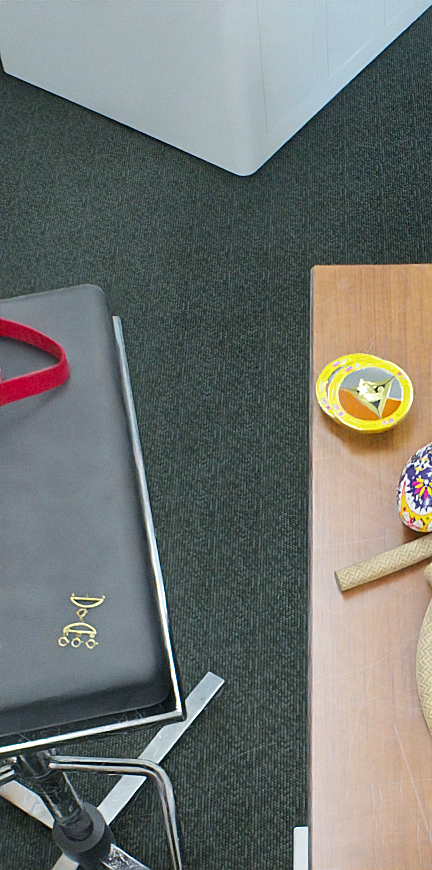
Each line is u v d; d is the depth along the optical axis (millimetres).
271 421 1884
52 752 1246
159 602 894
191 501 1808
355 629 687
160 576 906
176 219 2104
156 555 915
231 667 1673
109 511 868
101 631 819
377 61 2331
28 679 801
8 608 827
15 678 801
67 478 881
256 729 1627
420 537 718
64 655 810
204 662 1676
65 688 802
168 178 2157
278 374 1931
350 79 2279
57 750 1263
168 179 2155
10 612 825
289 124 2170
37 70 2234
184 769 1597
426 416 763
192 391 1912
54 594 833
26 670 804
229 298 2011
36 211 2114
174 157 2185
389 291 815
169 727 1594
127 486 883
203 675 1666
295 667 1674
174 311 1996
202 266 2047
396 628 688
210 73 1982
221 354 1950
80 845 1450
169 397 1906
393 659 678
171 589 1733
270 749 1613
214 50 1935
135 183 2150
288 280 2033
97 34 2062
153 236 2083
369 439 753
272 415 1890
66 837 1454
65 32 2104
